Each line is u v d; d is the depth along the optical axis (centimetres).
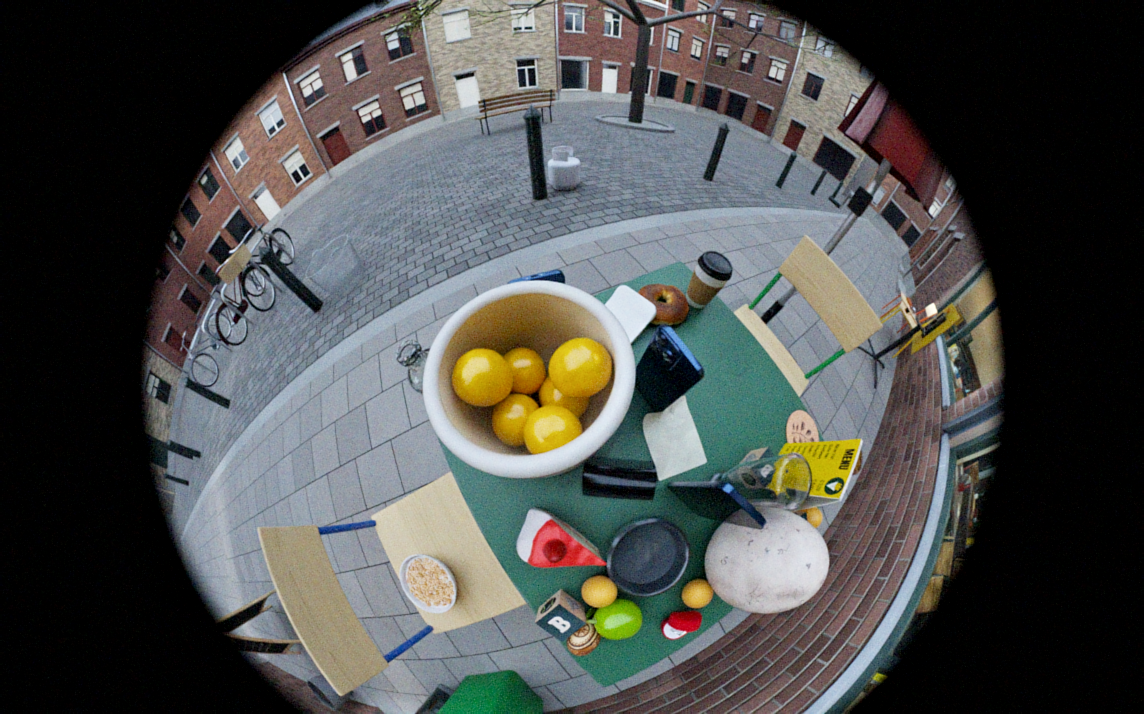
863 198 29.5
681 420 34.6
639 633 22.4
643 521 26.5
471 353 22.8
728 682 34.7
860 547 47.3
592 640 19.3
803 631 35.5
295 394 114.1
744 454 32.3
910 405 72.5
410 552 47.6
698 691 37.6
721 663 47.6
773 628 49.2
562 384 23.5
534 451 22.9
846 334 46.6
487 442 27.9
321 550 28.1
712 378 37.3
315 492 89.5
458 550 49.0
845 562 48.9
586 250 154.4
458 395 22.9
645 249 156.1
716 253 34.6
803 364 121.5
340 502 89.5
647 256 153.0
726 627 66.7
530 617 75.0
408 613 69.7
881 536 39.2
